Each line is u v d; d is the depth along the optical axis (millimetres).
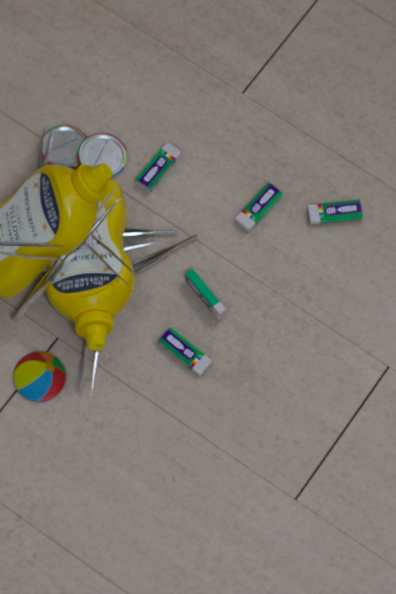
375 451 1833
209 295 1871
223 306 1867
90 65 2000
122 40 2015
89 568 1771
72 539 1782
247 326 1882
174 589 1766
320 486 1815
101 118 1974
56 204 1774
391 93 2003
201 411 1842
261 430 1837
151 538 1786
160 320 1881
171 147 1952
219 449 1827
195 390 1851
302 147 1970
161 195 1939
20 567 1768
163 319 1881
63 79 1992
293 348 1874
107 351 1864
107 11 2030
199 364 1852
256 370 1863
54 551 1776
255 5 2041
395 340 1883
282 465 1823
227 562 1780
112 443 1824
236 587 1770
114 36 2017
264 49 2018
